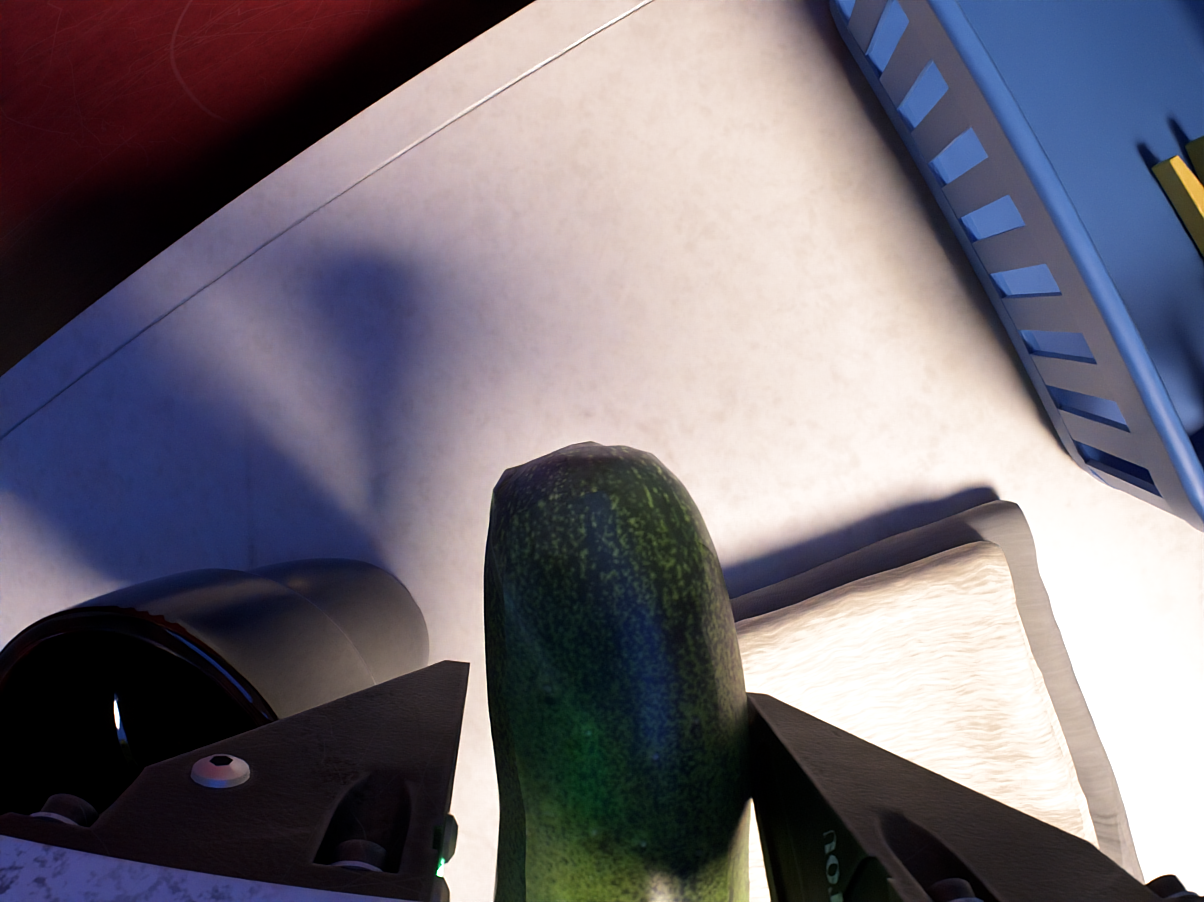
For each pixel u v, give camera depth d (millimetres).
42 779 159
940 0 146
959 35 146
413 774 88
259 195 236
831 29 214
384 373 237
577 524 112
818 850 95
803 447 226
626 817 106
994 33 206
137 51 257
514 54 224
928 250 217
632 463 119
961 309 217
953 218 205
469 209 229
